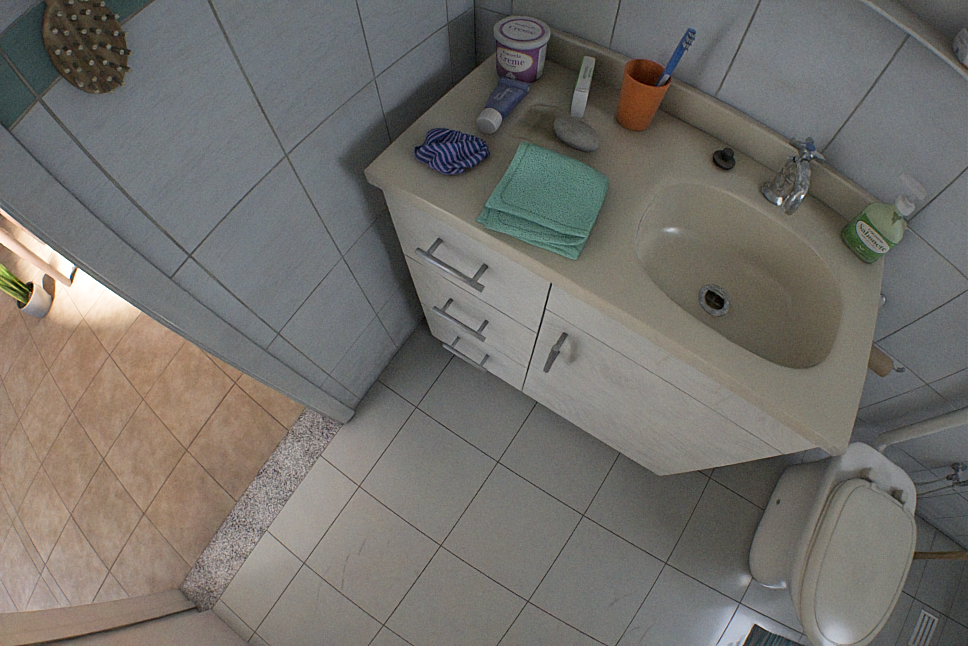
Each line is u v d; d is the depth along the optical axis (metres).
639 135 0.662
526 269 0.631
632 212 0.600
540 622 1.092
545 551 1.173
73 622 0.609
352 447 1.288
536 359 0.933
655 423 0.831
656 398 0.730
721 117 0.629
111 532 1.139
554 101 0.690
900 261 0.605
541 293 0.666
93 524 1.142
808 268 0.611
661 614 1.089
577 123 0.624
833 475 0.880
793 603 0.792
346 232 0.825
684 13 0.538
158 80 0.349
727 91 0.603
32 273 1.556
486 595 1.124
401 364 1.391
